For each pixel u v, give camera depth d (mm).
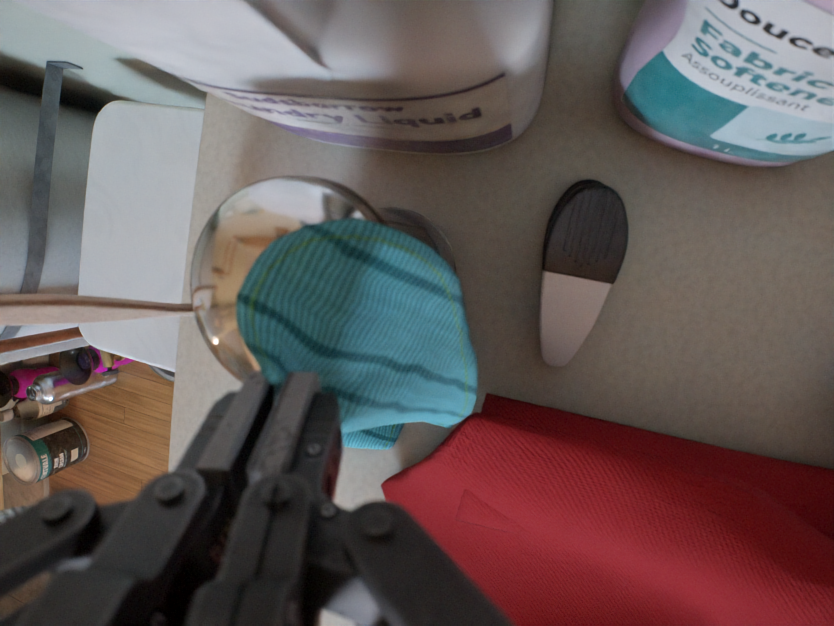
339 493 307
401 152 272
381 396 147
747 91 155
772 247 239
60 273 830
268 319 122
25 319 179
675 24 154
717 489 205
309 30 126
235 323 150
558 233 225
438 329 152
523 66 162
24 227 737
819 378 242
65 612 56
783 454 250
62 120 864
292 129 247
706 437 258
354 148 278
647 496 212
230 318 151
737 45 129
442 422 213
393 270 133
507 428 221
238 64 142
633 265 255
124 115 620
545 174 258
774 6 103
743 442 254
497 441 224
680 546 209
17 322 177
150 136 615
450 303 151
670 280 252
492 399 261
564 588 267
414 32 141
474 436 227
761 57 128
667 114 198
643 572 242
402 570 69
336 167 281
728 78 153
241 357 154
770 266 241
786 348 244
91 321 208
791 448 249
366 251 128
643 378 261
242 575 68
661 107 195
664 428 262
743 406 252
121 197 635
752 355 248
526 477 226
